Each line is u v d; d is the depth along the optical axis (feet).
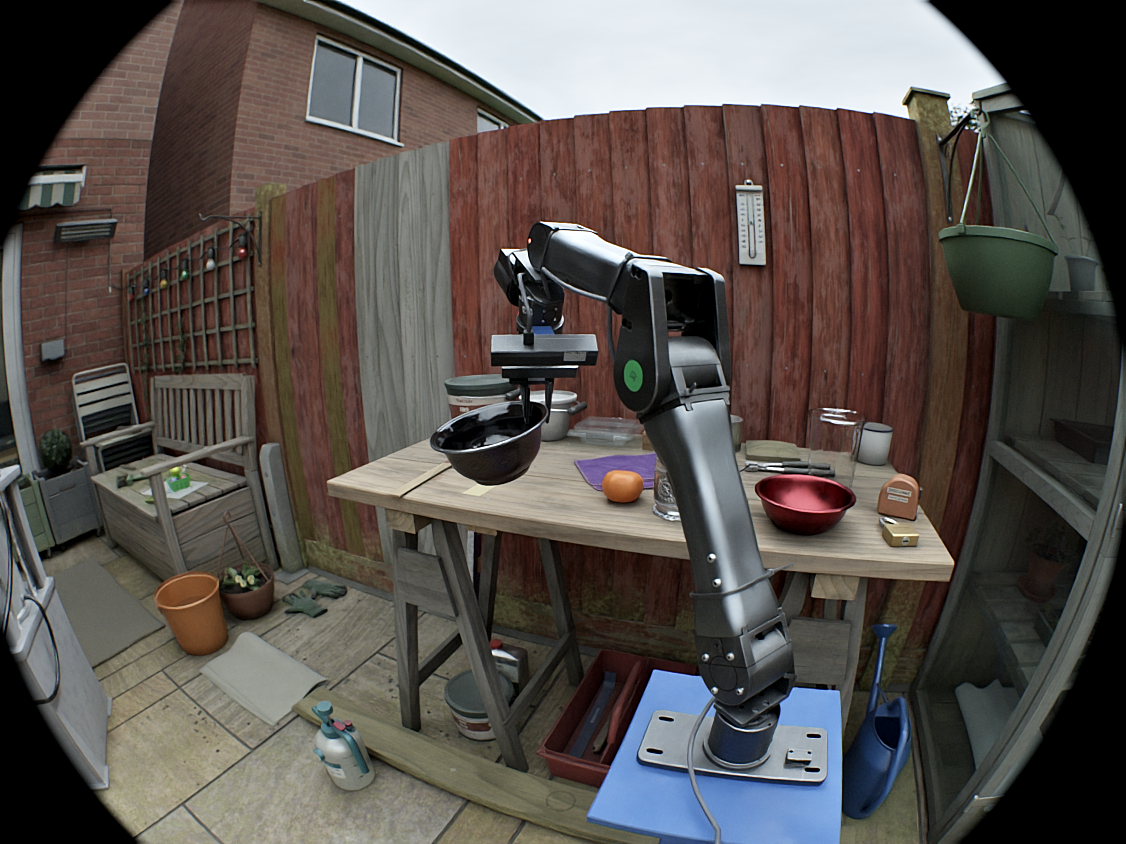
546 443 3.968
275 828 2.658
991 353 3.038
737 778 1.213
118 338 8.434
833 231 3.404
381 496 2.983
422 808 3.147
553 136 4.097
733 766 1.225
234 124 11.158
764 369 3.945
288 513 6.675
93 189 6.840
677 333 4.158
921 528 2.134
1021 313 1.920
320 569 6.912
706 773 1.250
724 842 0.996
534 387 4.812
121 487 5.982
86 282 7.338
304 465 6.450
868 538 2.115
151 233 14.283
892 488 2.288
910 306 3.281
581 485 3.041
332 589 6.344
